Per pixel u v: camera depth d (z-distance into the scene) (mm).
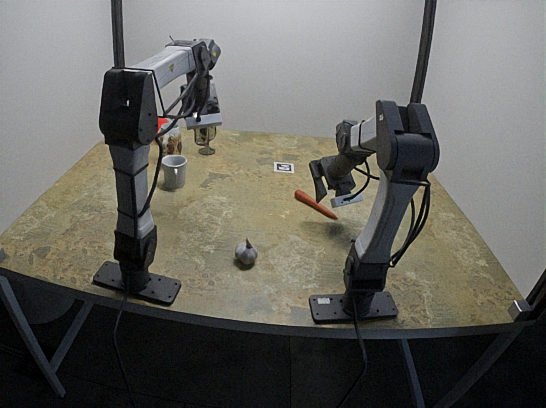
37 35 950
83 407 1070
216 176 1185
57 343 1347
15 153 908
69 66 1158
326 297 659
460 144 973
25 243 828
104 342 1380
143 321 1508
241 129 1581
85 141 1335
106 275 729
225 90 1521
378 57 1314
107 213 974
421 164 457
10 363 1209
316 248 825
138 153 584
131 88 550
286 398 1119
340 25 1299
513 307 524
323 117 1476
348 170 797
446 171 1057
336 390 1124
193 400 1130
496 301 574
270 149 1392
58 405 1063
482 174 830
